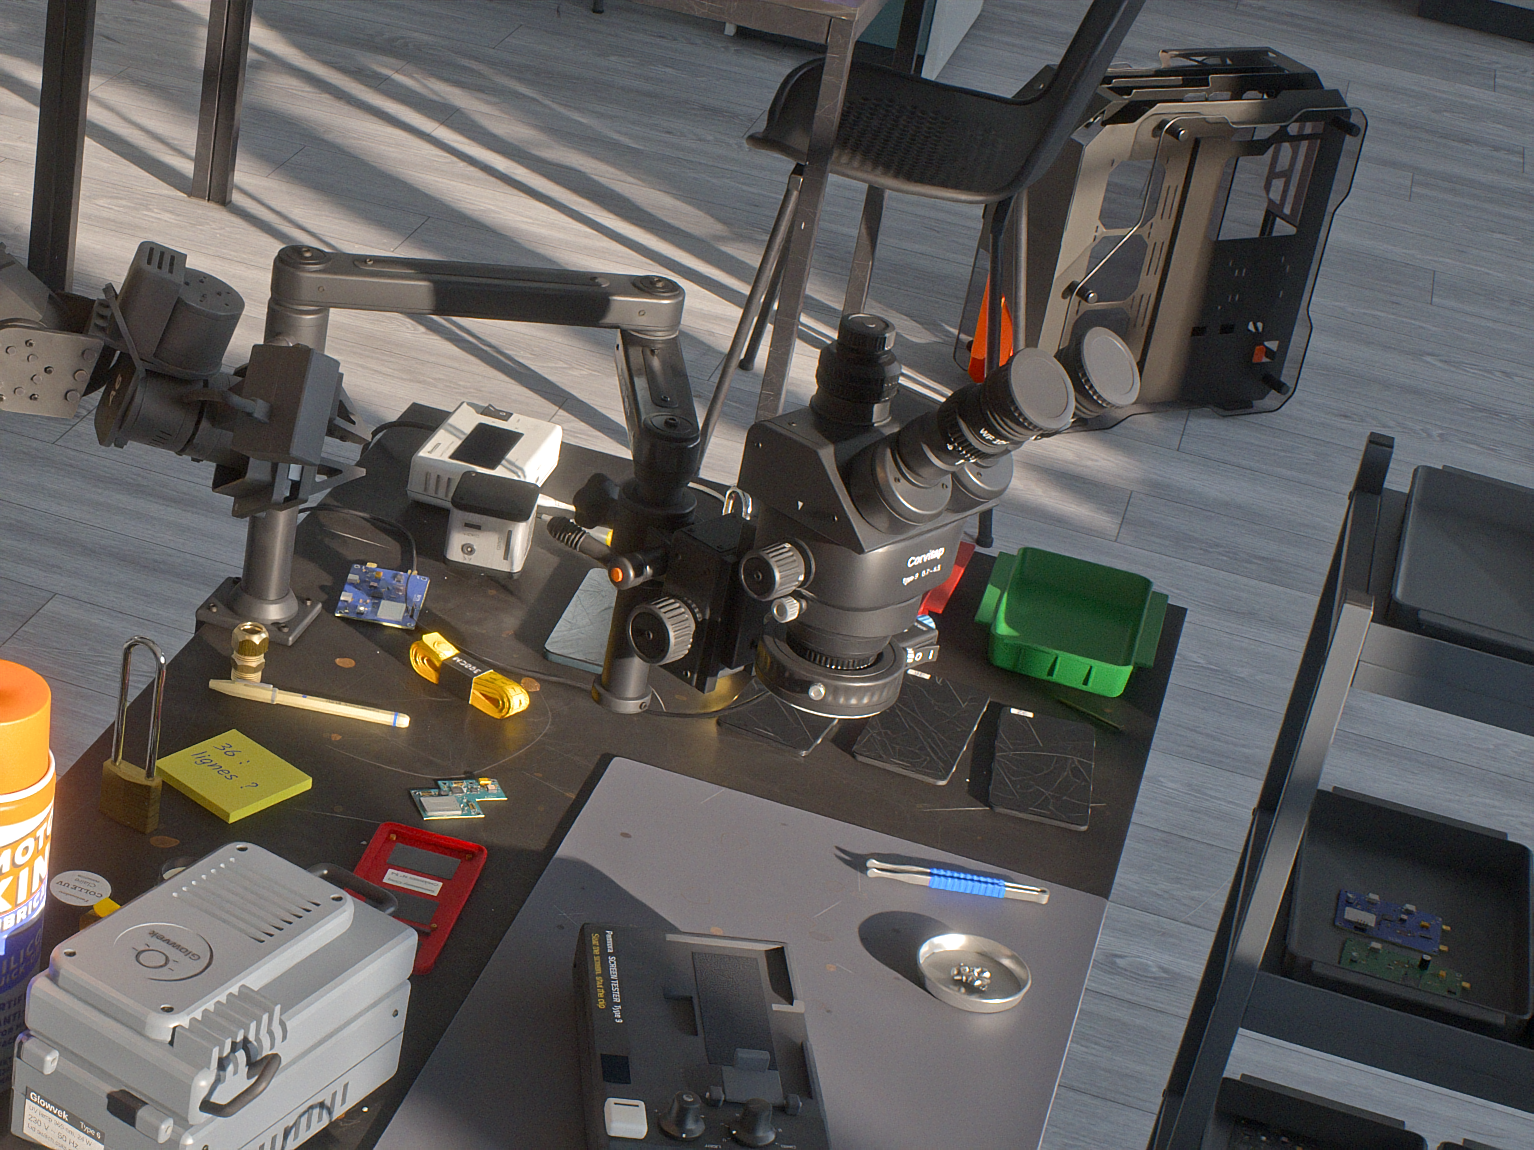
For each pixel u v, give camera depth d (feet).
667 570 6.407
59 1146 5.315
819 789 6.781
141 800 6.334
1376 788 11.893
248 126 17.542
